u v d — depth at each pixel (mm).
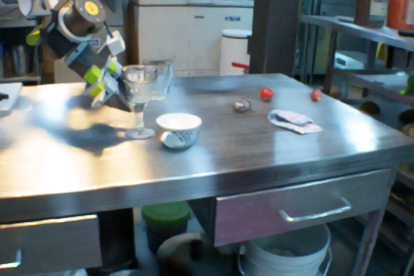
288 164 718
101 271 1115
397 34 1181
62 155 704
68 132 809
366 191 814
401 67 1748
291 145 793
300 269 948
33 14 667
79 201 603
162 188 645
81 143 759
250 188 708
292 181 737
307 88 1233
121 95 740
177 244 1042
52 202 588
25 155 695
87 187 602
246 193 704
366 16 1282
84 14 623
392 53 1801
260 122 914
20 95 1050
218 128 866
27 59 3235
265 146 783
